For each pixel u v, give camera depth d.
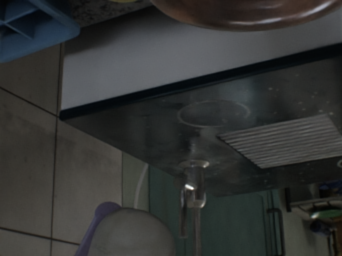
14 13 0.477
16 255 0.733
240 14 0.262
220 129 0.603
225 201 1.520
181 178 0.671
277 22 0.259
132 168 1.083
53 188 0.836
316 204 1.977
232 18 0.261
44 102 0.855
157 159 0.702
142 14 0.560
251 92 0.510
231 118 0.572
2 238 0.716
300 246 2.174
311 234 2.390
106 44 0.570
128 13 0.569
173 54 0.525
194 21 0.255
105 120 0.568
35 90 0.840
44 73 0.868
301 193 2.353
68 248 0.839
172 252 0.075
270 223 1.862
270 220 1.868
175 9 0.245
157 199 1.145
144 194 1.106
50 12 0.459
